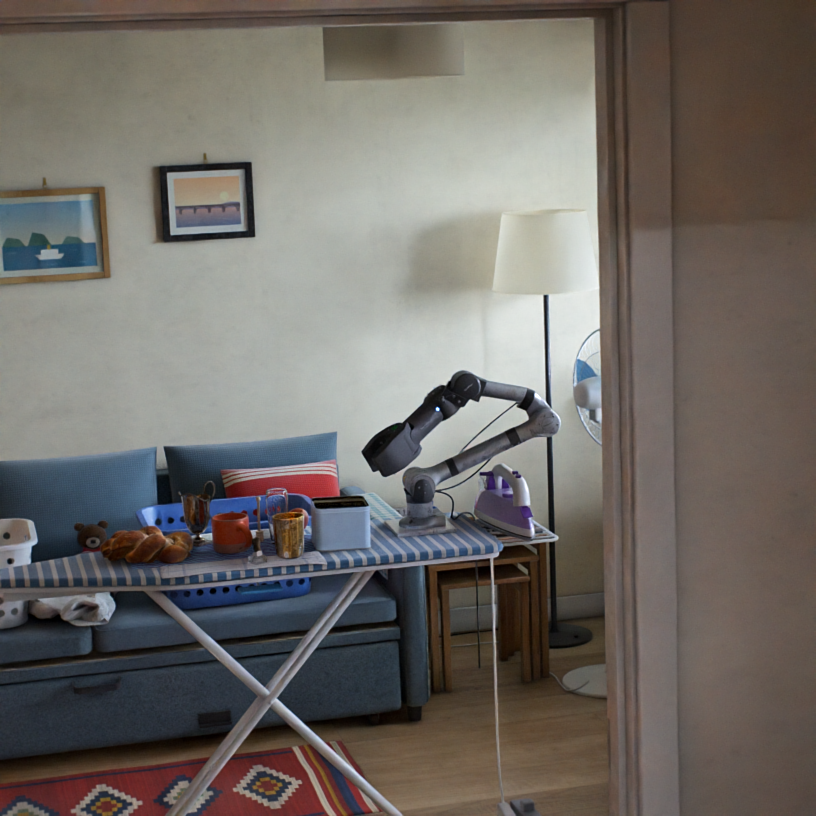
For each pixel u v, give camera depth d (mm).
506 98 6316
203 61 6033
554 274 6063
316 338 6277
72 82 5936
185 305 6144
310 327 6266
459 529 4345
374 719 5594
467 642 6439
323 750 4341
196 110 6052
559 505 6604
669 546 2425
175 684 5375
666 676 2454
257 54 6075
